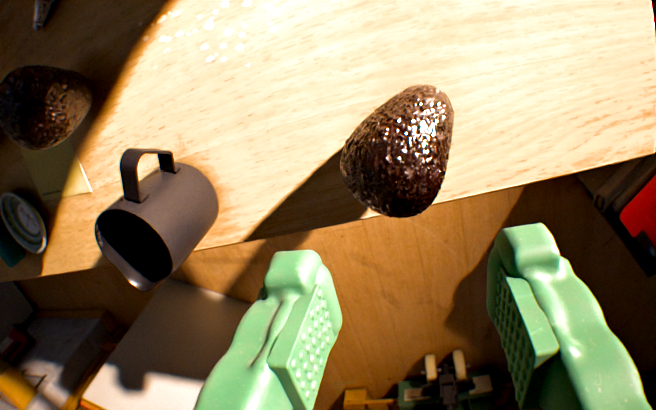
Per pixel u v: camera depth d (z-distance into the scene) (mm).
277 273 94
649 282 1220
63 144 316
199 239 277
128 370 1169
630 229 626
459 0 204
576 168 242
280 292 93
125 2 238
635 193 612
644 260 715
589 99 215
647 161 598
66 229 379
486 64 221
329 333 99
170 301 1535
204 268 1589
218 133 283
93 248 384
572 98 218
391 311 1523
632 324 1354
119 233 267
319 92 253
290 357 72
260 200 307
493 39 212
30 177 350
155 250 293
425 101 204
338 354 1734
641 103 204
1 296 1939
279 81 254
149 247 290
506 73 221
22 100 191
